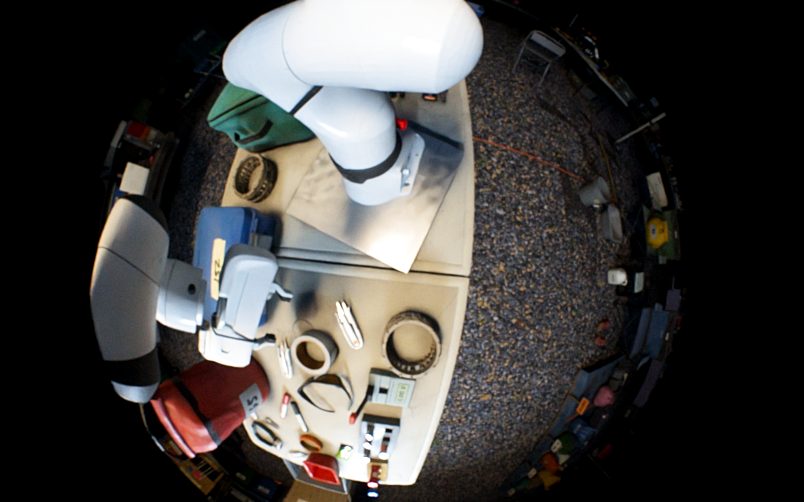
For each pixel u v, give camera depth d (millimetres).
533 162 1138
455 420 1151
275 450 431
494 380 1137
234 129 291
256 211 337
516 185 1134
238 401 277
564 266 1118
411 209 406
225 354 190
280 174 428
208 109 1258
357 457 420
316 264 424
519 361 1134
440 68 72
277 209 428
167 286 102
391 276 419
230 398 258
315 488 581
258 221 333
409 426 416
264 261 212
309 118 155
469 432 1138
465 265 414
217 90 1264
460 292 414
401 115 419
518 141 1127
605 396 767
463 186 414
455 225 415
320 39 53
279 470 1204
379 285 419
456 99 415
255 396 345
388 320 419
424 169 405
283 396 427
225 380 281
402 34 51
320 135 186
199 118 1263
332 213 411
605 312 1101
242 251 188
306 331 416
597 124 1084
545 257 1129
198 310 143
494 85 1132
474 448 1132
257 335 429
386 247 407
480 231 1152
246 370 366
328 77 91
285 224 427
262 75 78
